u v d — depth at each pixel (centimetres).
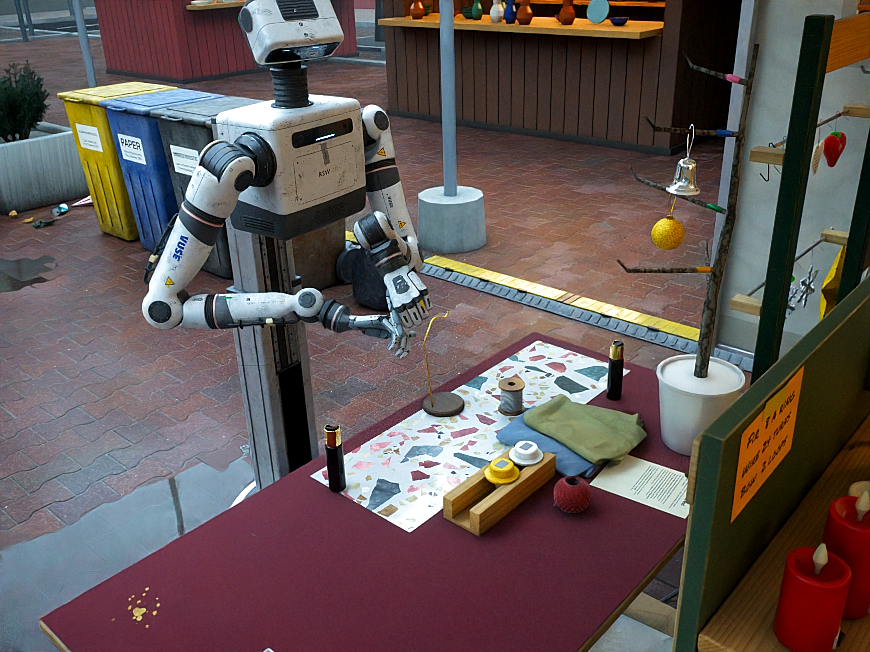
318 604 125.0
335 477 148.5
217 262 464.9
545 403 167.2
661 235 151.6
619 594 125.0
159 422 329.0
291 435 240.9
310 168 179.8
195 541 139.1
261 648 117.5
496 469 143.7
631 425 162.5
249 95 1041.0
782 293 168.2
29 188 600.3
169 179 478.6
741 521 70.8
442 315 414.3
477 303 426.6
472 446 162.4
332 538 138.7
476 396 180.1
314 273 440.2
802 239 305.0
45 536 267.1
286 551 136.1
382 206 199.7
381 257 169.7
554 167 672.5
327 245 440.5
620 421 164.2
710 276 155.8
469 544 136.3
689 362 161.2
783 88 291.9
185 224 169.1
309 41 170.4
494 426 168.8
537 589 126.5
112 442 316.6
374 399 340.3
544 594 125.5
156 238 500.9
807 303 312.3
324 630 120.2
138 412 336.5
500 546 135.6
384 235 170.4
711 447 62.5
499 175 654.8
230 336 399.6
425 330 399.1
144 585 129.8
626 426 162.4
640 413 171.9
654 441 162.3
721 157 685.8
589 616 121.1
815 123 155.5
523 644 116.7
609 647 184.1
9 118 593.6
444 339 389.5
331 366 368.2
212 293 450.1
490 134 792.2
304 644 117.9
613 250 491.9
